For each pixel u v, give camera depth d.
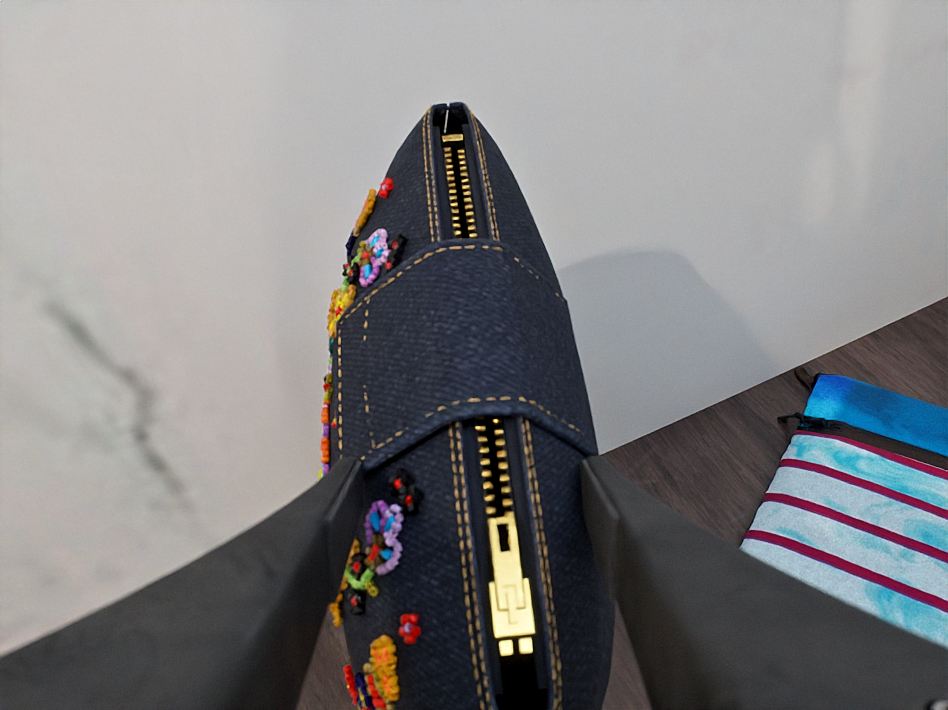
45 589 0.338
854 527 0.359
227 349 0.299
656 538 0.108
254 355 0.306
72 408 0.287
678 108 0.313
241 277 0.282
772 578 0.093
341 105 0.257
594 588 0.145
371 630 0.152
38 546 0.321
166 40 0.222
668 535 0.109
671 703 0.086
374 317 0.168
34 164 0.228
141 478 0.321
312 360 0.319
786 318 0.435
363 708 0.155
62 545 0.326
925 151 0.394
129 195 0.247
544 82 0.282
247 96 0.243
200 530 0.354
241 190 0.261
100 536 0.332
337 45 0.244
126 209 0.249
